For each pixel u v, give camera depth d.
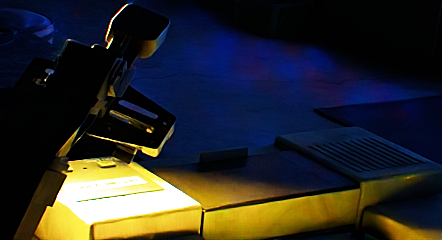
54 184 1.089
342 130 2.000
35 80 1.204
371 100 6.103
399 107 6.007
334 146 1.920
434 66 6.618
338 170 1.829
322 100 6.035
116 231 1.587
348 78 6.453
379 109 5.948
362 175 1.806
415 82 6.485
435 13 6.522
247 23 7.277
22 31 3.142
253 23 7.230
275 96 6.034
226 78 6.266
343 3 7.135
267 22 7.489
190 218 1.643
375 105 5.994
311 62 6.700
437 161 5.279
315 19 7.351
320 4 7.309
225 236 1.687
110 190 1.664
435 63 6.613
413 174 1.837
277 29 7.342
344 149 1.907
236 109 5.782
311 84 6.288
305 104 5.948
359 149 1.916
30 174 1.086
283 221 1.732
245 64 6.551
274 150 1.928
